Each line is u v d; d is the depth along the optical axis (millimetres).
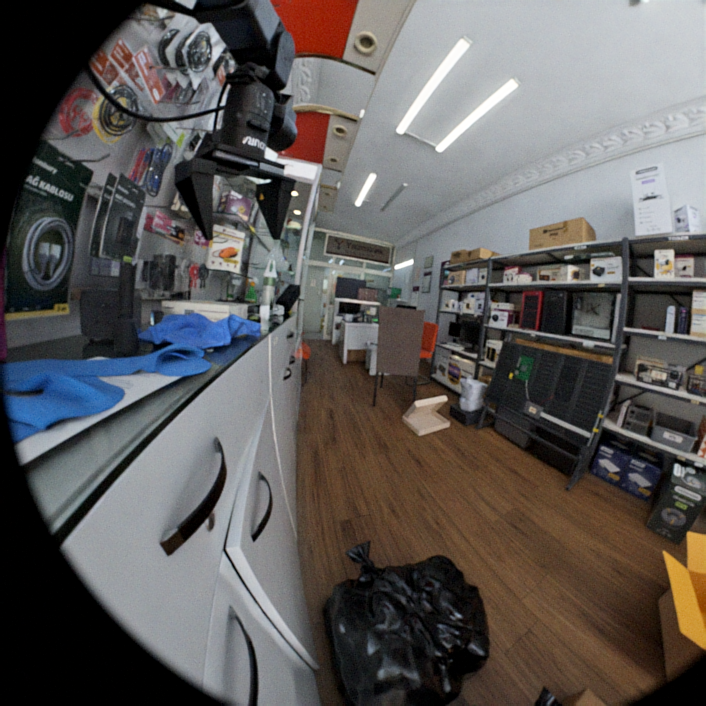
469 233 3299
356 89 1262
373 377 3081
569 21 520
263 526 214
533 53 806
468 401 1999
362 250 5674
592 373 1225
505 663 241
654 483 815
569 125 1351
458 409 2058
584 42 613
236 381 281
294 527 613
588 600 393
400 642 216
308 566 526
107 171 153
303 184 1327
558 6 456
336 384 2591
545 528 801
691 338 775
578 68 807
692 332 780
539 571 569
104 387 84
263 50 116
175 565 59
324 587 461
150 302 383
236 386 280
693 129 722
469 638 255
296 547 547
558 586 484
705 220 830
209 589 78
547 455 1379
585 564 554
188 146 352
